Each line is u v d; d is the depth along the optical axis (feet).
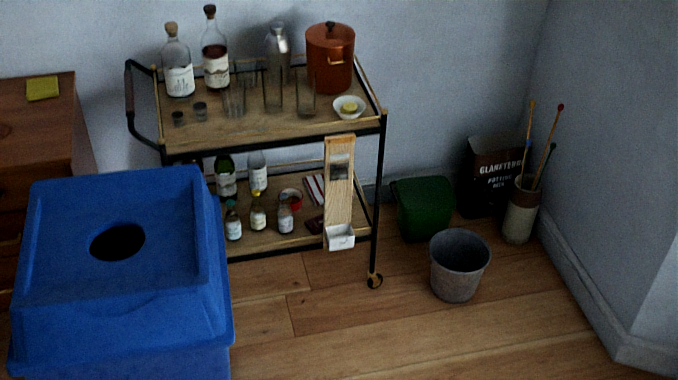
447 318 8.567
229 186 8.399
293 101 7.510
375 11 8.057
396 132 9.318
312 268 9.124
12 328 5.172
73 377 5.578
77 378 5.597
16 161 6.544
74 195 6.048
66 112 7.102
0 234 7.057
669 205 6.865
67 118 7.030
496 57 8.879
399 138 9.399
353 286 8.914
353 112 7.276
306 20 7.933
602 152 7.853
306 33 7.366
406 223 9.225
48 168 6.671
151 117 8.308
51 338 5.230
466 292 8.556
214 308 5.408
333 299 8.759
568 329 8.469
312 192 8.718
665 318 7.546
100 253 6.861
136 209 6.007
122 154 8.560
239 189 8.789
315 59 7.343
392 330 8.429
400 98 8.961
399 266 9.166
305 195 8.723
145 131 8.418
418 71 8.748
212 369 5.843
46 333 5.197
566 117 8.489
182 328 5.407
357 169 9.594
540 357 8.175
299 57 8.228
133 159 8.645
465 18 8.394
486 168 9.190
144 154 8.633
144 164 8.732
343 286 8.912
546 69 8.785
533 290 8.900
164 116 7.292
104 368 5.576
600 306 8.251
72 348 5.317
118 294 5.196
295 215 8.466
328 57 7.270
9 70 7.522
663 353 7.799
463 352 8.213
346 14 7.997
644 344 7.834
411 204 9.051
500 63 8.956
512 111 9.540
